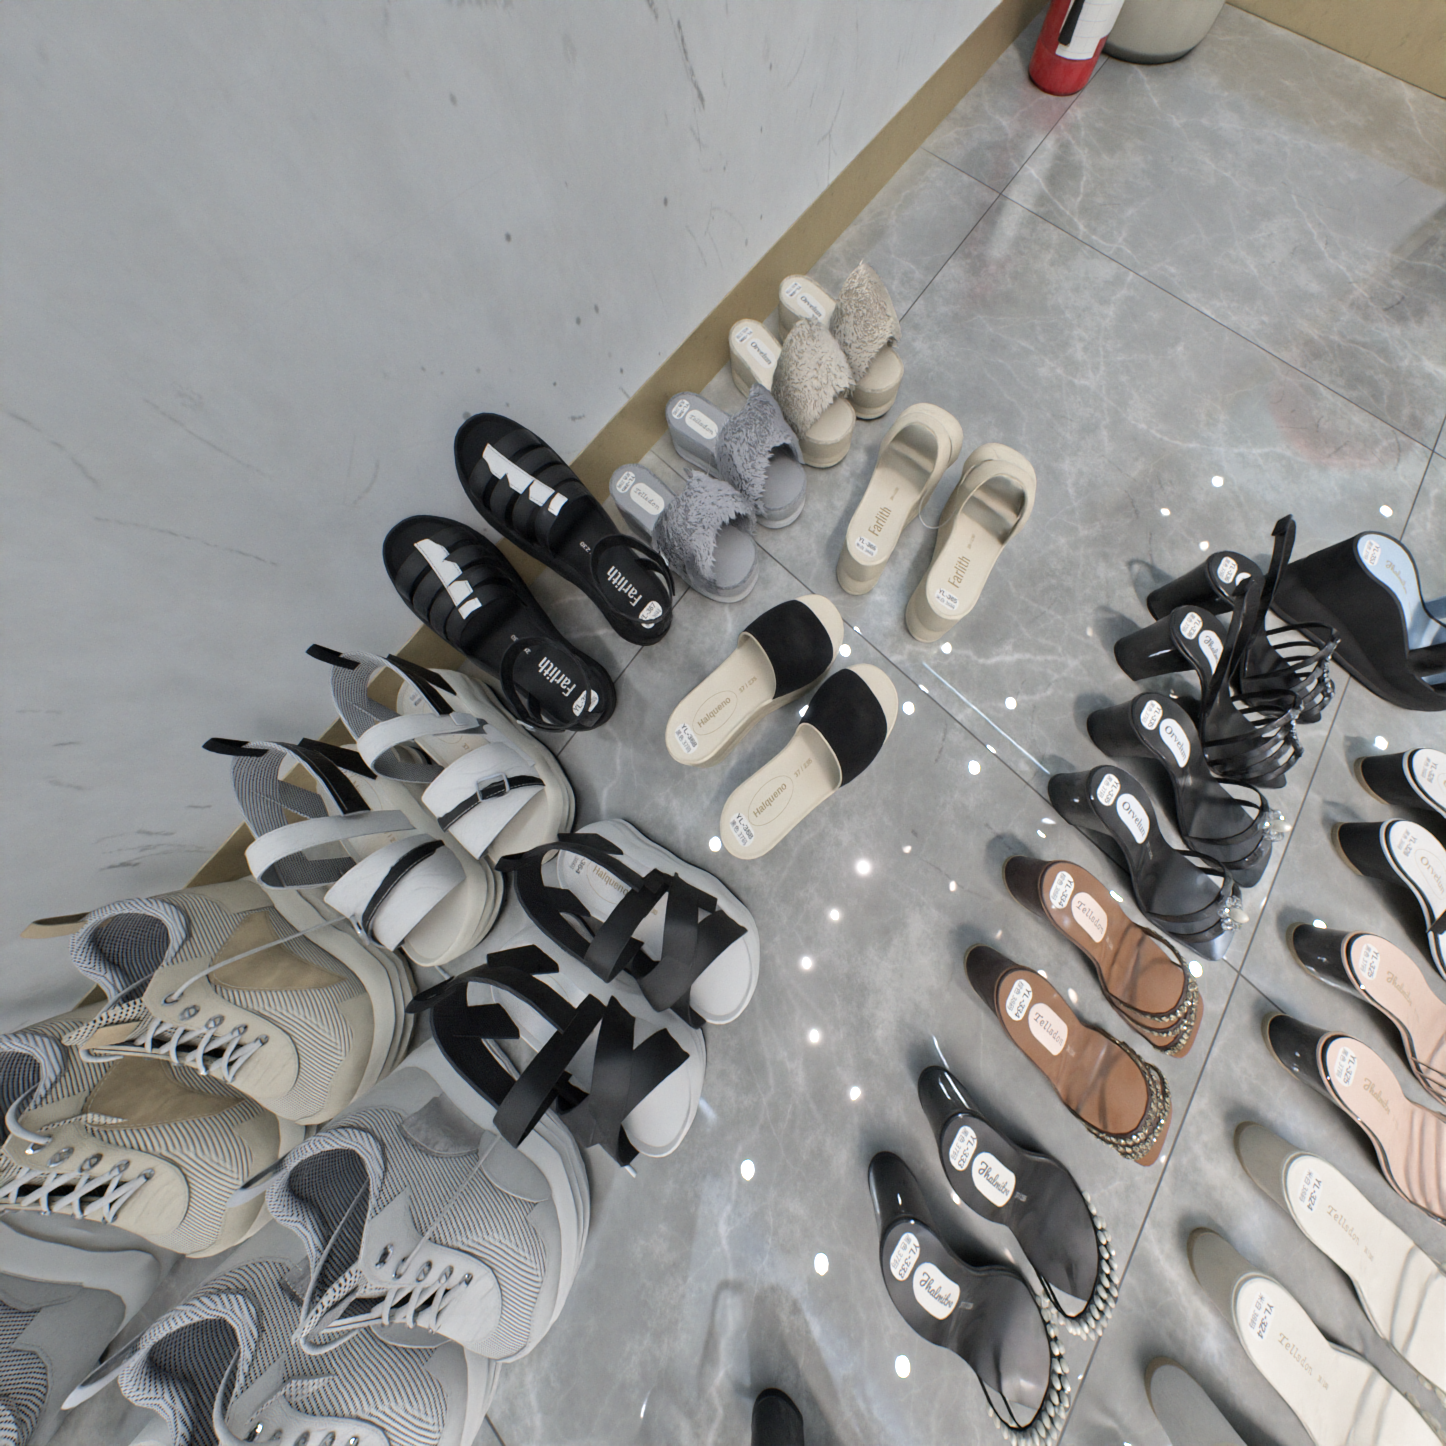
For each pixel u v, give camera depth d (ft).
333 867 1.029
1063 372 1.648
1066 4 1.845
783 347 1.303
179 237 0.573
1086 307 1.726
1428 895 1.079
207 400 0.670
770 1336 0.993
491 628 1.087
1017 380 1.643
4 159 0.461
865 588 1.386
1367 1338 0.971
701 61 0.999
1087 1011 1.138
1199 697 1.335
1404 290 1.721
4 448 0.552
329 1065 0.953
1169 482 1.522
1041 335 1.694
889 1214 0.913
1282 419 1.579
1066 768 1.290
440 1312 0.787
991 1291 0.968
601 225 1.018
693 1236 1.040
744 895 1.223
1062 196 1.884
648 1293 1.016
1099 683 1.351
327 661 0.962
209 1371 0.766
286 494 0.812
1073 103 2.037
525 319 0.994
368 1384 0.796
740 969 1.042
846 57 1.347
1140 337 1.684
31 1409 0.758
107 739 0.789
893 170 1.909
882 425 1.603
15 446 0.558
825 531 1.499
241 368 0.681
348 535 0.936
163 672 0.804
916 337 1.703
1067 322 1.708
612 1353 0.991
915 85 1.714
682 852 1.254
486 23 0.694
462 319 0.892
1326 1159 1.051
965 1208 1.043
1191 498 1.505
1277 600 1.368
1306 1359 0.882
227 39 0.526
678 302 1.336
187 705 0.862
